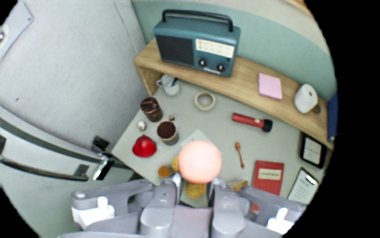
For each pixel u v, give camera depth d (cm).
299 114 27.8
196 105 63.0
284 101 31.0
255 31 31.0
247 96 34.8
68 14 29.0
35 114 32.0
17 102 25.5
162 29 34.8
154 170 54.5
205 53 34.8
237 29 28.9
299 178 35.1
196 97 63.6
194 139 57.2
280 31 25.3
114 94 60.5
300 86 31.3
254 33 31.7
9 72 20.7
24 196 23.3
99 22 39.2
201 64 37.0
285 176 38.9
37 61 27.5
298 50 24.9
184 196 47.0
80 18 32.9
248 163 47.0
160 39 38.0
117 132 73.0
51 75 33.1
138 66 53.3
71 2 27.5
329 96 22.9
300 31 20.1
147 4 43.3
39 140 28.0
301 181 33.9
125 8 44.6
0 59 13.9
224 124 57.2
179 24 33.9
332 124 18.6
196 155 8.4
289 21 20.8
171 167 53.7
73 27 32.5
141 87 76.1
